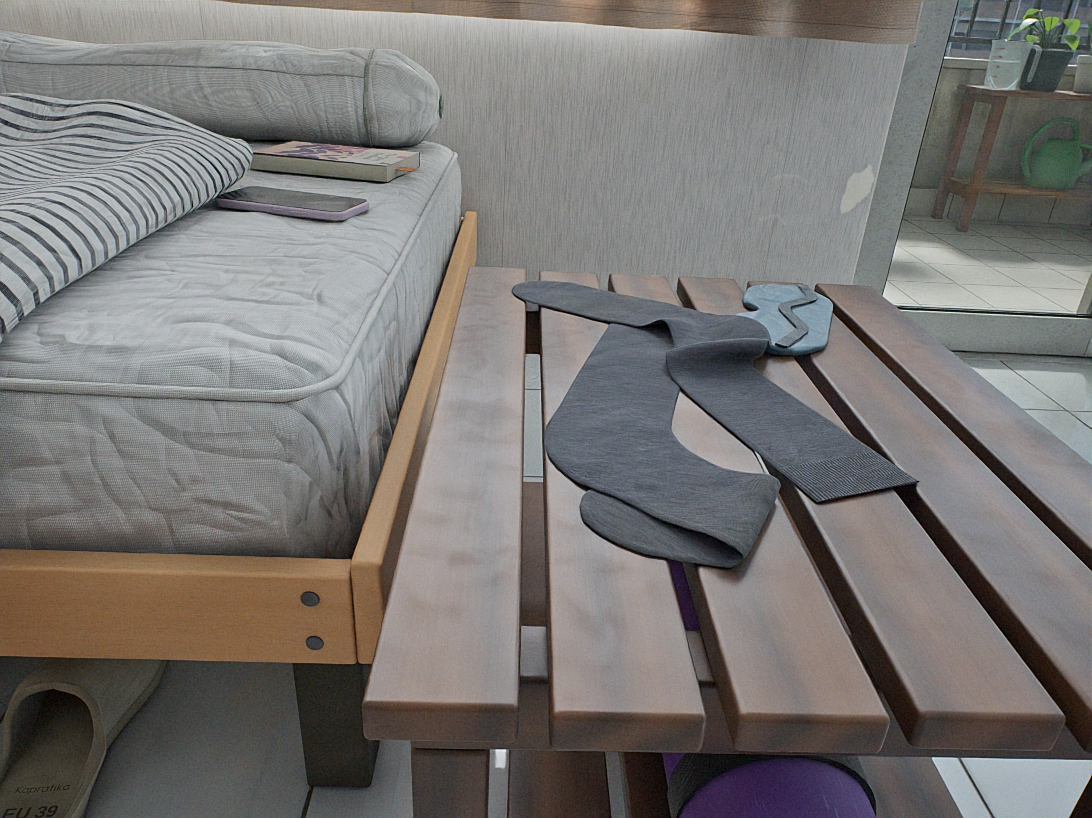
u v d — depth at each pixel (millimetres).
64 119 876
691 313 686
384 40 1373
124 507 547
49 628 557
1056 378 1611
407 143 1287
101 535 557
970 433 521
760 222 1536
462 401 516
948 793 537
